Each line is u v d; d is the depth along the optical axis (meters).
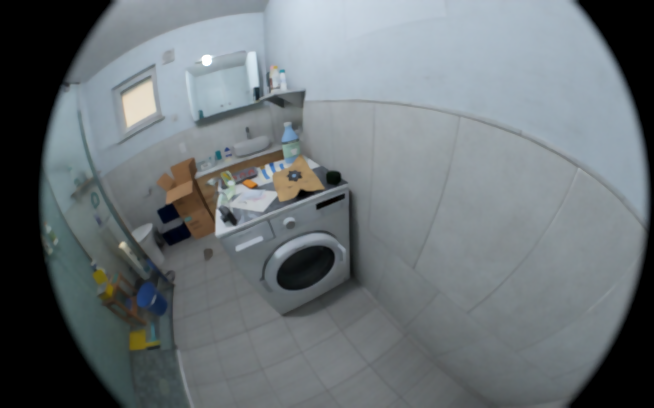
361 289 1.177
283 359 0.722
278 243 0.696
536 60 0.105
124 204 0.953
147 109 0.883
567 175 0.136
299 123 1.138
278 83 0.961
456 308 0.490
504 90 0.202
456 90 0.296
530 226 0.235
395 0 0.256
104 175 0.620
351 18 0.406
